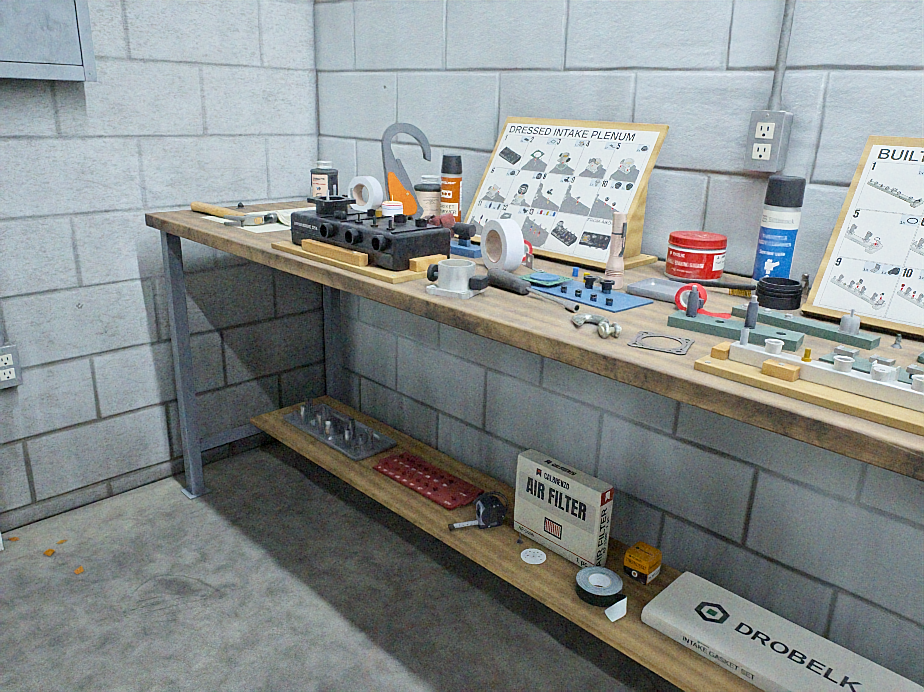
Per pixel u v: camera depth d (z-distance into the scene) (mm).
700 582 1585
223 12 2122
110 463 2214
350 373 2613
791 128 1383
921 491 1354
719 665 1393
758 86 1409
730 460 1619
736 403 877
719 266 1418
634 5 1555
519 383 2029
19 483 2040
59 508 2137
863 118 1294
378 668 1608
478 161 1963
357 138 2311
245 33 2184
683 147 1543
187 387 2161
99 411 2153
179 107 2099
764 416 855
